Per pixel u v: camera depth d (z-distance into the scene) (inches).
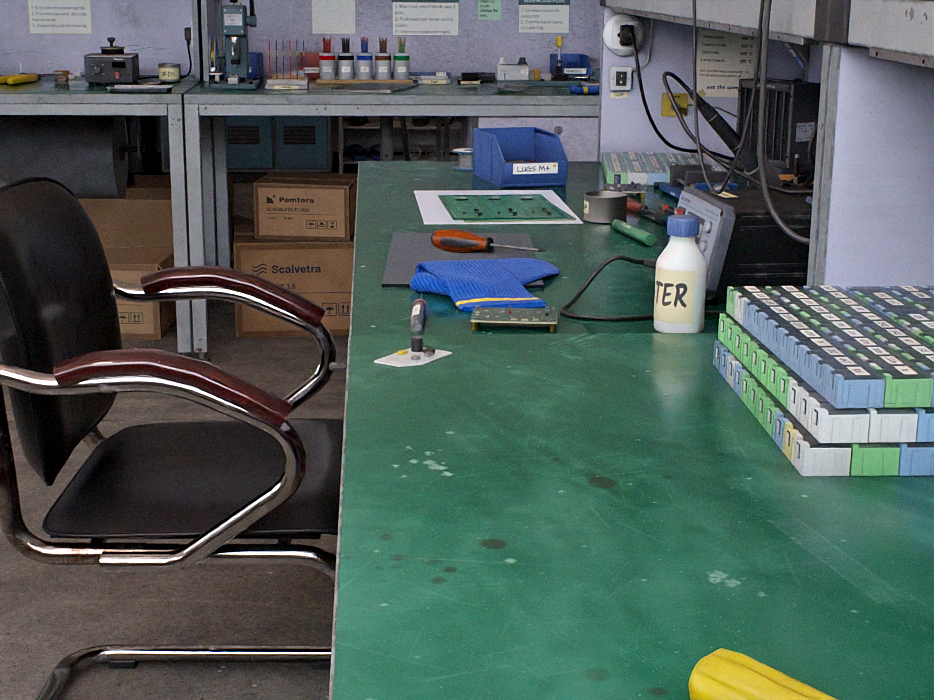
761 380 42.24
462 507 34.68
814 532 33.32
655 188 88.47
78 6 186.03
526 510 34.53
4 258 72.50
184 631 100.72
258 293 90.91
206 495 77.63
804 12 52.49
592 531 33.27
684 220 51.98
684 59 98.74
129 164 302.55
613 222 74.10
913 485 36.43
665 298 52.57
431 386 44.71
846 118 49.33
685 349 49.33
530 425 40.97
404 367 46.81
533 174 88.15
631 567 31.28
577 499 35.27
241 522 73.71
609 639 27.91
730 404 43.11
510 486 36.12
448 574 30.84
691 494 35.67
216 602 105.36
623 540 32.76
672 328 52.69
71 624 101.65
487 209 79.11
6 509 75.04
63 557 75.72
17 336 72.47
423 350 48.33
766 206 57.43
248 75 173.32
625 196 76.12
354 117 312.90
